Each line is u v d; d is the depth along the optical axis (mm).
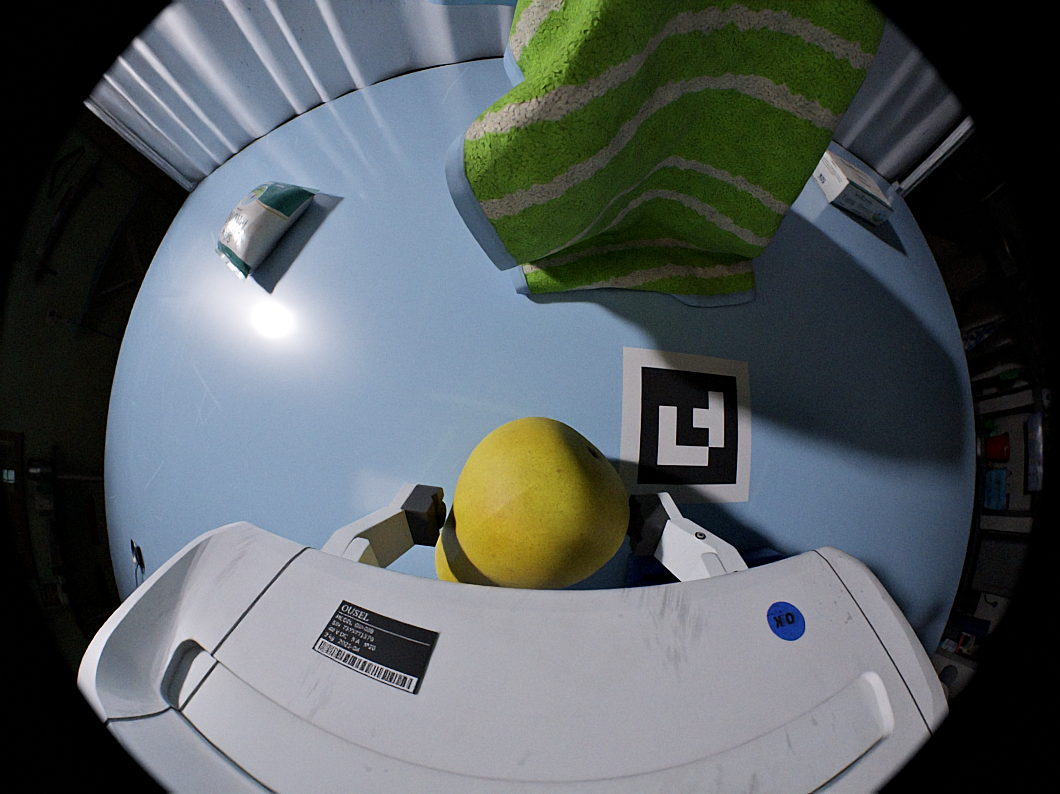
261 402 162
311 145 233
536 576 74
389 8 136
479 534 78
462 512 86
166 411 180
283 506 147
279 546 52
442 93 221
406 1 130
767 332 140
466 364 151
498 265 99
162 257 275
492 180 59
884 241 142
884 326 128
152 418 185
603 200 84
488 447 91
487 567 80
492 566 78
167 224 883
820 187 156
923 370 114
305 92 242
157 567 148
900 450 109
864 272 139
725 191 84
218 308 191
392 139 205
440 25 178
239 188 247
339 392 156
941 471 91
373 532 75
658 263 138
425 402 150
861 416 121
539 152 50
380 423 150
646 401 140
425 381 152
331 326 165
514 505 74
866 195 116
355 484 145
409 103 223
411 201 180
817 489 119
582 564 74
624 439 138
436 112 209
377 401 152
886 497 106
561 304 153
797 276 144
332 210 190
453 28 185
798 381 132
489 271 161
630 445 137
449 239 168
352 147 212
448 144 192
